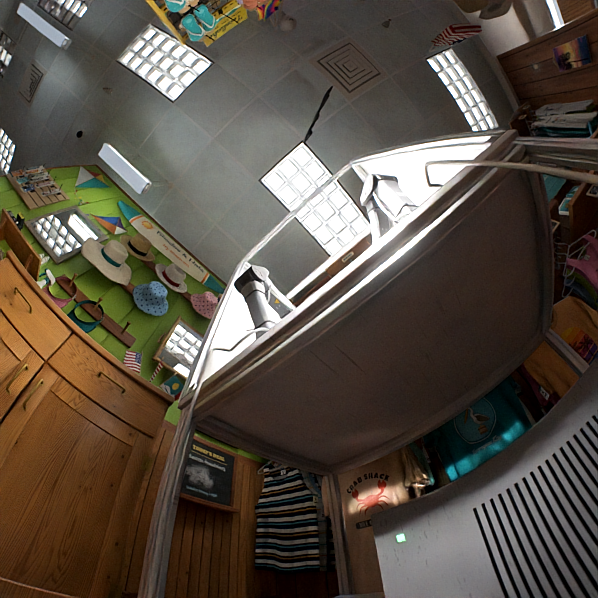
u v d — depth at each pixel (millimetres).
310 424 491
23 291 426
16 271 417
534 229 260
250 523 861
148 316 1343
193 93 1476
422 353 392
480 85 1245
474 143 287
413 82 1411
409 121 1655
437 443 622
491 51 854
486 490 119
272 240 2279
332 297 315
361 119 1680
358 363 392
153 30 968
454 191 244
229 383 368
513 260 296
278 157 1871
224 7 507
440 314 347
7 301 354
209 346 648
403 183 814
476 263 299
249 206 2094
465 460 497
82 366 524
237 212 2117
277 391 421
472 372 446
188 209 2065
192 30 525
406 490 566
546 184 709
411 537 135
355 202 2102
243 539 752
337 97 1572
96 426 454
